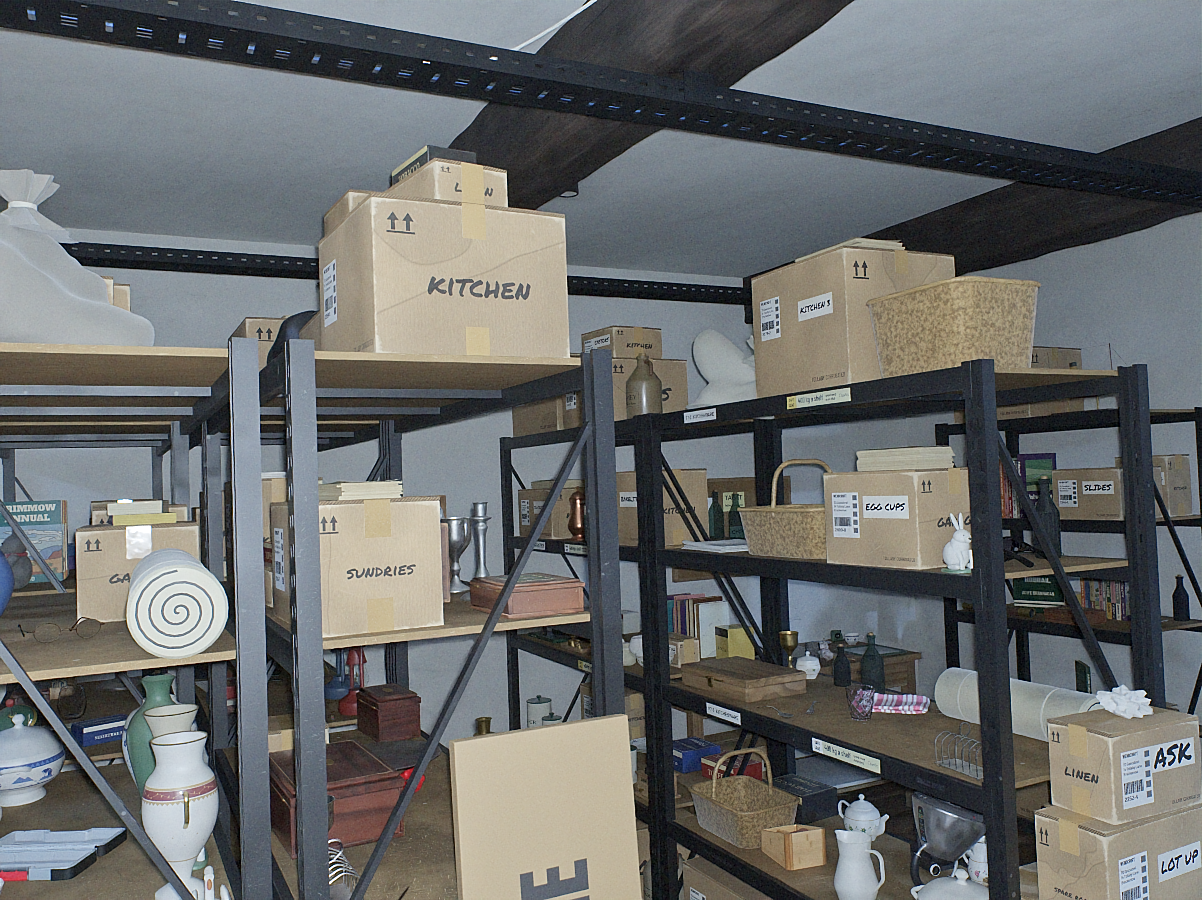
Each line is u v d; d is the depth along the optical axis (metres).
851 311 2.771
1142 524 2.533
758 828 3.314
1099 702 2.580
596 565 1.919
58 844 2.140
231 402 1.619
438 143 3.401
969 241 4.339
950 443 6.077
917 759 2.573
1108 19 2.645
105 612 2.074
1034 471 4.960
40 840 2.189
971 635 5.959
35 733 2.514
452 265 1.861
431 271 1.840
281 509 1.982
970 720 2.896
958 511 2.631
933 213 4.525
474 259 1.884
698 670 3.539
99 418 2.739
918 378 2.465
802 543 3.001
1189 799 2.266
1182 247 4.752
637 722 4.805
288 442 1.651
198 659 1.593
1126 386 2.597
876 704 3.157
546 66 2.053
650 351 4.311
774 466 3.919
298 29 1.826
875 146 2.550
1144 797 2.203
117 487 4.318
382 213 1.797
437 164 1.885
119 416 2.699
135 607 1.538
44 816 2.371
